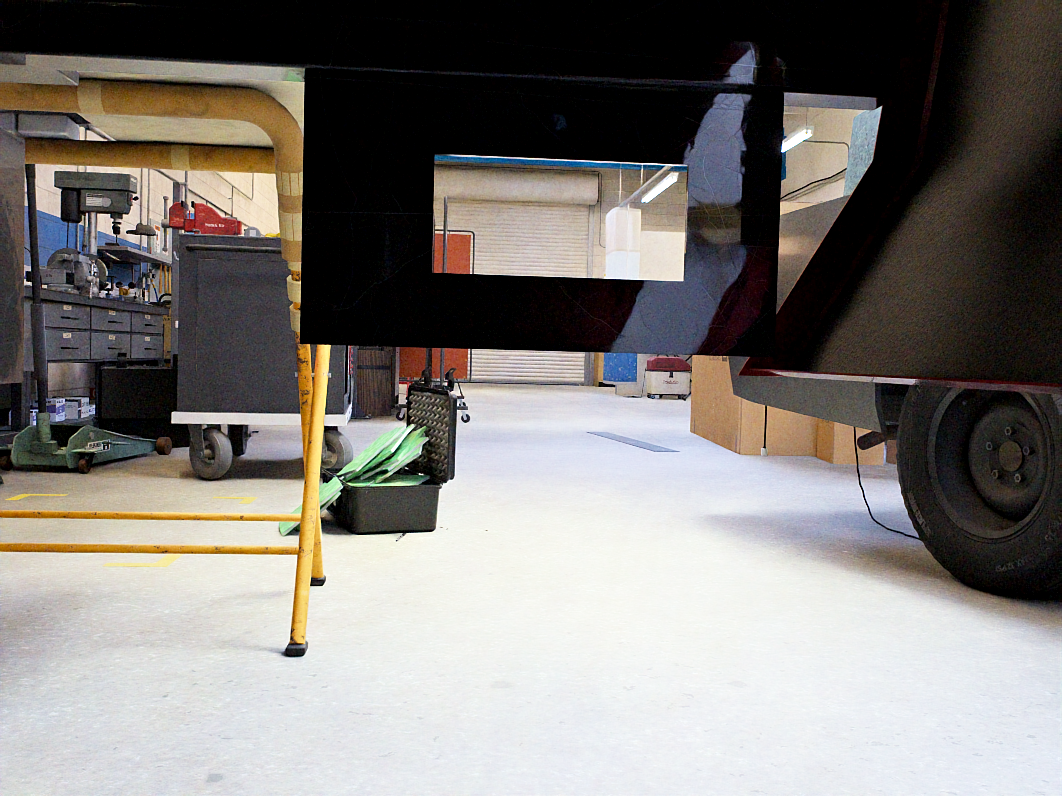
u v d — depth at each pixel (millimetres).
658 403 12777
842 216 554
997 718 1668
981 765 1470
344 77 474
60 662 1824
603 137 485
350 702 1659
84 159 2376
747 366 553
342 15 468
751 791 1360
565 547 3047
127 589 2378
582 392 15851
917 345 443
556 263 19226
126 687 1702
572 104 484
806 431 6188
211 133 2284
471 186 18587
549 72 476
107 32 459
